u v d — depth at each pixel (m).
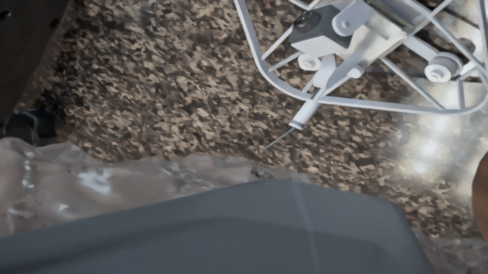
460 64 0.330
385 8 0.315
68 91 0.455
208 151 0.439
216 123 0.421
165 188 0.088
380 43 0.319
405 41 0.334
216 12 0.372
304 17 0.304
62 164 0.086
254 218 0.078
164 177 0.089
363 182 0.405
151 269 0.068
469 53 0.320
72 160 0.093
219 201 0.080
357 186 0.408
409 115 0.365
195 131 0.432
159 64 0.410
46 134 0.470
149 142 0.455
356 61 0.326
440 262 0.096
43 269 0.064
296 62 0.372
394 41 0.319
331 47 0.306
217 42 0.384
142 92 0.430
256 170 0.099
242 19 0.349
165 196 0.086
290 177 0.100
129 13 0.396
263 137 0.414
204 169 0.098
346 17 0.306
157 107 0.432
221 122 0.419
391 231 0.082
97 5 0.401
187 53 0.397
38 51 0.397
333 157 0.402
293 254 0.075
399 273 0.075
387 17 0.318
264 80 0.388
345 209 0.085
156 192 0.087
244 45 0.378
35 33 0.385
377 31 0.318
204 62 0.396
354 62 0.326
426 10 0.320
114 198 0.084
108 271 0.067
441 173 0.379
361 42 0.323
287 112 0.395
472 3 0.315
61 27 0.423
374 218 0.084
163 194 0.086
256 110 0.403
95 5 0.402
